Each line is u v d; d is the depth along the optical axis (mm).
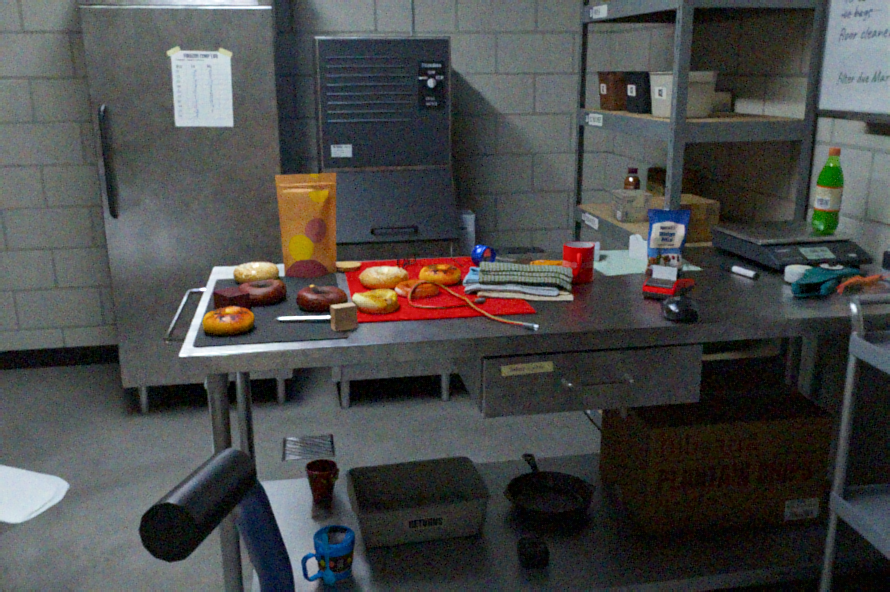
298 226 2180
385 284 2059
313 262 2203
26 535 2686
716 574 2025
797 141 2726
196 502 430
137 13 3122
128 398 3800
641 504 2181
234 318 1728
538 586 1984
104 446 3317
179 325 3452
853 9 2398
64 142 3950
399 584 1995
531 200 4410
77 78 3889
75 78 3888
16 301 4101
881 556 2095
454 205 3532
